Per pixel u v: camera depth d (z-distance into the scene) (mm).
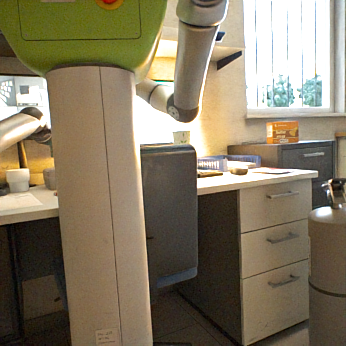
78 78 472
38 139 913
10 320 987
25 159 1394
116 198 504
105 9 474
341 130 2510
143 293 557
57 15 466
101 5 471
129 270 526
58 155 504
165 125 1641
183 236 1012
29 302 1528
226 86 1969
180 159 962
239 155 1799
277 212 1327
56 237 1503
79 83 473
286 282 1325
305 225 1413
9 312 984
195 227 1028
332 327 1135
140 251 548
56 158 511
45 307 1564
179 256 1017
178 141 1161
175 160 954
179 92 795
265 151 1692
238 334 1325
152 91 909
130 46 486
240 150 1881
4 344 979
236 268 1291
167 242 987
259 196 1275
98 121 483
